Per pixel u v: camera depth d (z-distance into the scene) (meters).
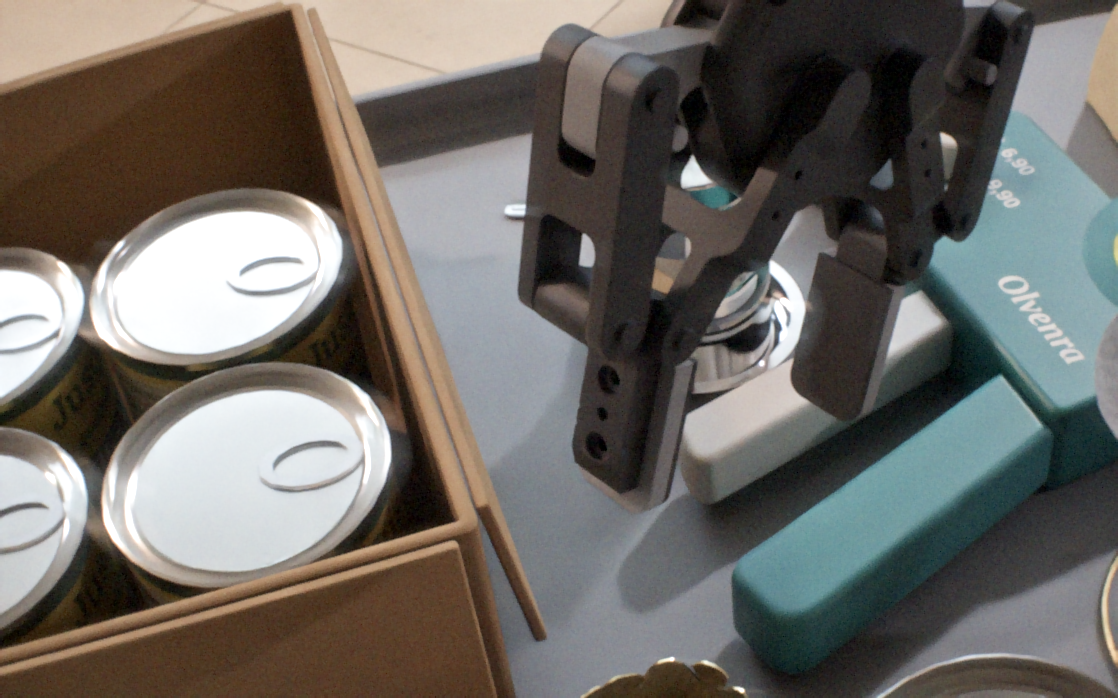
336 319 0.459
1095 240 0.527
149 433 0.422
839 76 0.312
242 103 0.570
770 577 0.450
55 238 0.582
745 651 0.471
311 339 0.450
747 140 0.315
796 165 0.318
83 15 2.473
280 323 0.446
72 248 0.588
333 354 0.462
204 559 0.389
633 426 0.337
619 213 0.294
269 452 0.411
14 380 0.443
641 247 0.303
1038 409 0.484
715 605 0.484
